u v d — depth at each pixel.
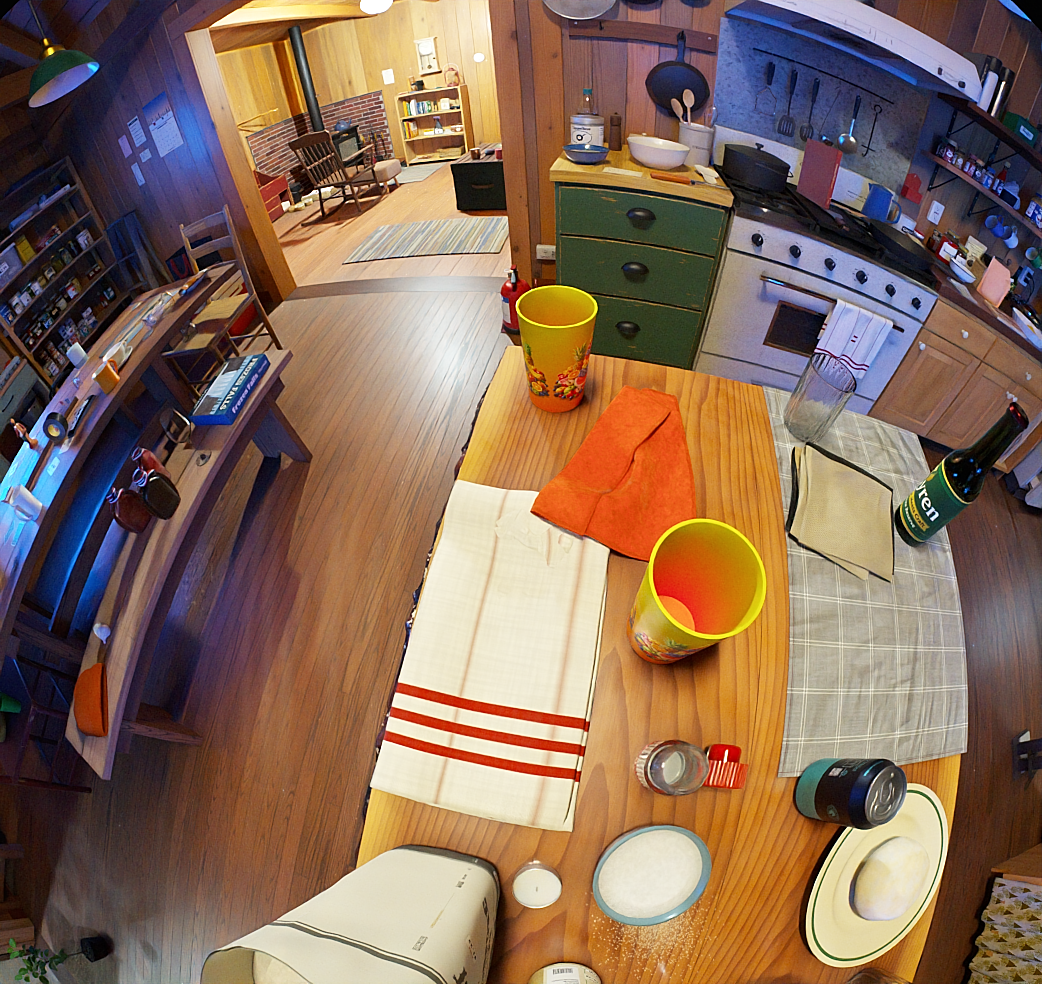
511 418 0.485
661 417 0.457
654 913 0.210
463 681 0.335
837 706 0.294
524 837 0.273
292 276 2.470
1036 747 0.573
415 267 2.476
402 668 0.337
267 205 3.447
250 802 0.999
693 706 0.318
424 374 1.894
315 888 0.857
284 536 1.508
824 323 1.183
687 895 0.215
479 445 0.468
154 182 1.488
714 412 0.476
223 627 1.325
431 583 0.374
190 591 1.404
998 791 0.634
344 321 2.210
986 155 0.500
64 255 1.548
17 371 1.331
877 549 0.356
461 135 3.942
